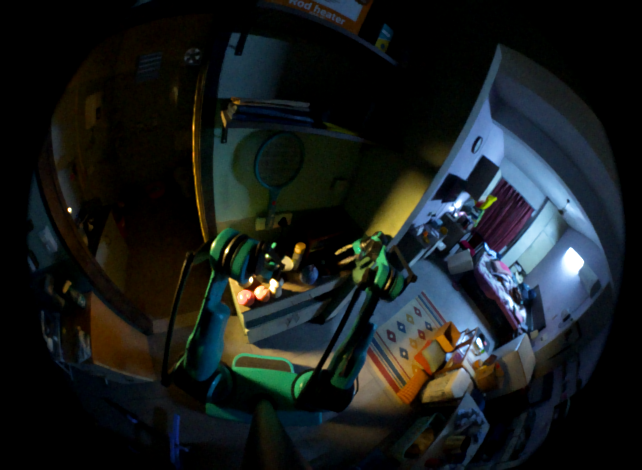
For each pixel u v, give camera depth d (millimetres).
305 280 1018
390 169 846
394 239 942
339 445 866
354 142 864
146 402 531
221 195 692
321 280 1106
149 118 1426
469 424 501
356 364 385
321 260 1142
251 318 931
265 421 142
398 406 1229
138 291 1179
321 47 425
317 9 216
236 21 230
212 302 332
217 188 659
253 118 386
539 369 935
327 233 1064
